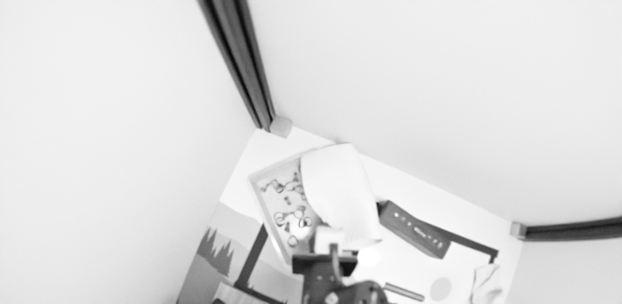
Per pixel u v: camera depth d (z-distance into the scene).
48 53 0.078
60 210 0.125
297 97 0.403
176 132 0.268
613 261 0.134
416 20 0.164
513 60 0.139
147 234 0.273
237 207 0.500
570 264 0.260
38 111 0.086
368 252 0.474
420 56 0.201
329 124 0.455
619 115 0.076
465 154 0.322
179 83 0.235
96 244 0.177
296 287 0.455
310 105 0.412
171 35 0.187
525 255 0.431
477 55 0.161
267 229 0.468
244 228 0.488
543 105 0.153
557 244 0.329
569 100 0.123
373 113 0.346
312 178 0.463
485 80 0.180
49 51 0.078
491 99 0.196
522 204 0.359
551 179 0.235
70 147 0.125
